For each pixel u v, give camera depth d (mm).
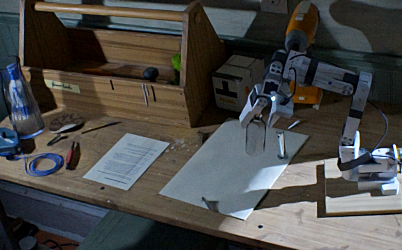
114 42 1950
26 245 2290
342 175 1411
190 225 1440
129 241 2100
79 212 2598
